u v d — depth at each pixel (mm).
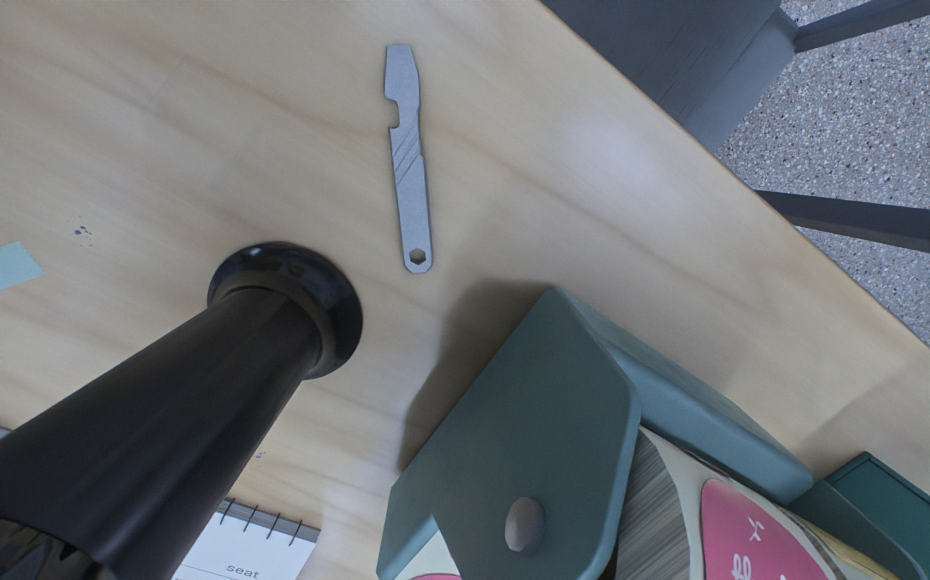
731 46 638
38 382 165
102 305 152
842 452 199
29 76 121
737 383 179
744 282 158
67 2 114
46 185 134
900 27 910
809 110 975
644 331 166
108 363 163
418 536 139
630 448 74
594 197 142
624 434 75
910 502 175
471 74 125
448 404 178
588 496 74
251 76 123
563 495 80
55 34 117
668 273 155
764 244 152
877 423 192
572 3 607
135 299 152
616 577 68
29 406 170
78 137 128
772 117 979
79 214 138
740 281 158
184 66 121
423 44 121
